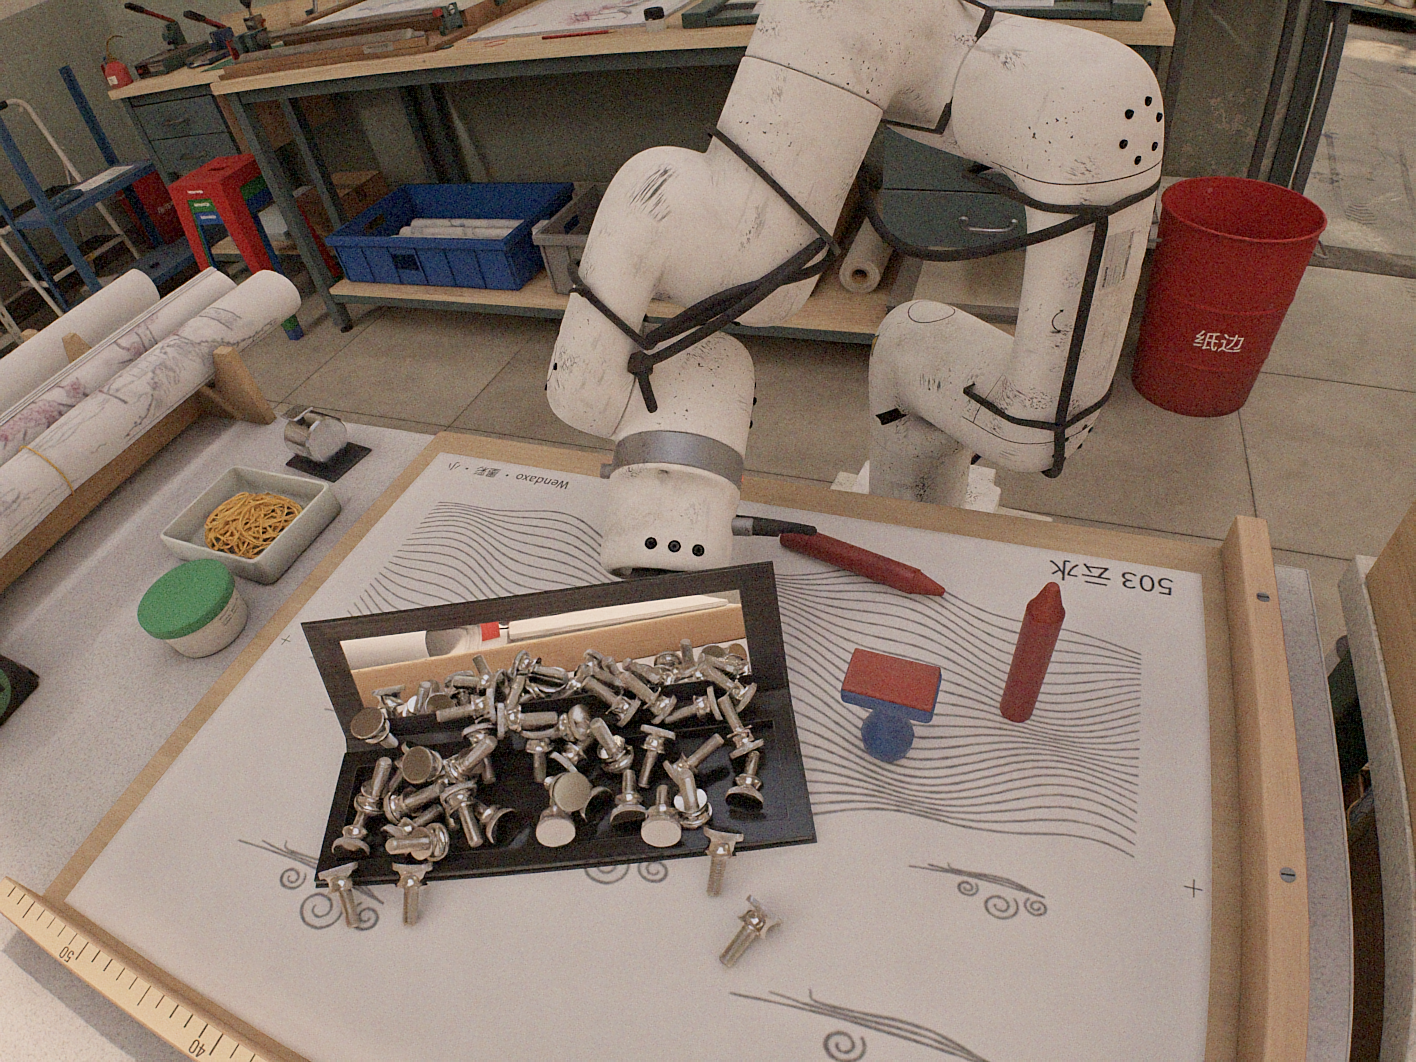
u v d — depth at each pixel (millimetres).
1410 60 3413
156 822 423
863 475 735
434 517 587
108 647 548
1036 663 365
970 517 516
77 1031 346
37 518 574
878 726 380
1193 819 352
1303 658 416
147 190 3242
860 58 365
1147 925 322
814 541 496
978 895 344
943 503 632
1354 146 2633
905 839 369
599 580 518
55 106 2999
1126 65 339
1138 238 391
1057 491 1562
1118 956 315
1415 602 362
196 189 2202
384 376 2246
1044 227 383
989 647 441
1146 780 370
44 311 3112
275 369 2375
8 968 372
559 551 543
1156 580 457
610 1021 326
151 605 517
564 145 2663
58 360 789
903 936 336
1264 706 358
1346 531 1379
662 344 448
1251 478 1512
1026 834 361
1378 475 1466
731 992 329
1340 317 1866
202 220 2283
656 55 1533
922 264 1937
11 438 618
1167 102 1534
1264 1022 263
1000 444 491
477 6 1816
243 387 708
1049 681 419
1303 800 359
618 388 437
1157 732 388
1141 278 2105
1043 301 408
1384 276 1981
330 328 2523
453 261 2176
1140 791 367
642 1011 328
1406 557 379
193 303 760
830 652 453
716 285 415
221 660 526
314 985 349
